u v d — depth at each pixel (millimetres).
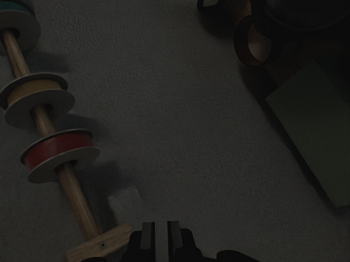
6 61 402
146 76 475
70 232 335
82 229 281
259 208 436
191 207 399
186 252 135
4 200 326
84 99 417
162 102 462
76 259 249
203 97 497
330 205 485
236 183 442
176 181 409
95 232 281
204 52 548
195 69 520
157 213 379
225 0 587
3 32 344
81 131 303
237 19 578
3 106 321
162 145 427
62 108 342
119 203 368
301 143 453
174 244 147
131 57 482
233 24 617
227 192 429
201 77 516
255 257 399
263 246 410
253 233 414
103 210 358
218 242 390
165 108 459
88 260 128
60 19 467
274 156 492
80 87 424
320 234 452
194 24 574
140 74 472
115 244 266
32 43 383
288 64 517
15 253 307
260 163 475
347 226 478
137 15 531
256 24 304
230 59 564
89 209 290
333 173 425
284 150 506
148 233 161
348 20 265
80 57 447
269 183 463
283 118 466
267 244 414
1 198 325
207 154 447
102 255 258
